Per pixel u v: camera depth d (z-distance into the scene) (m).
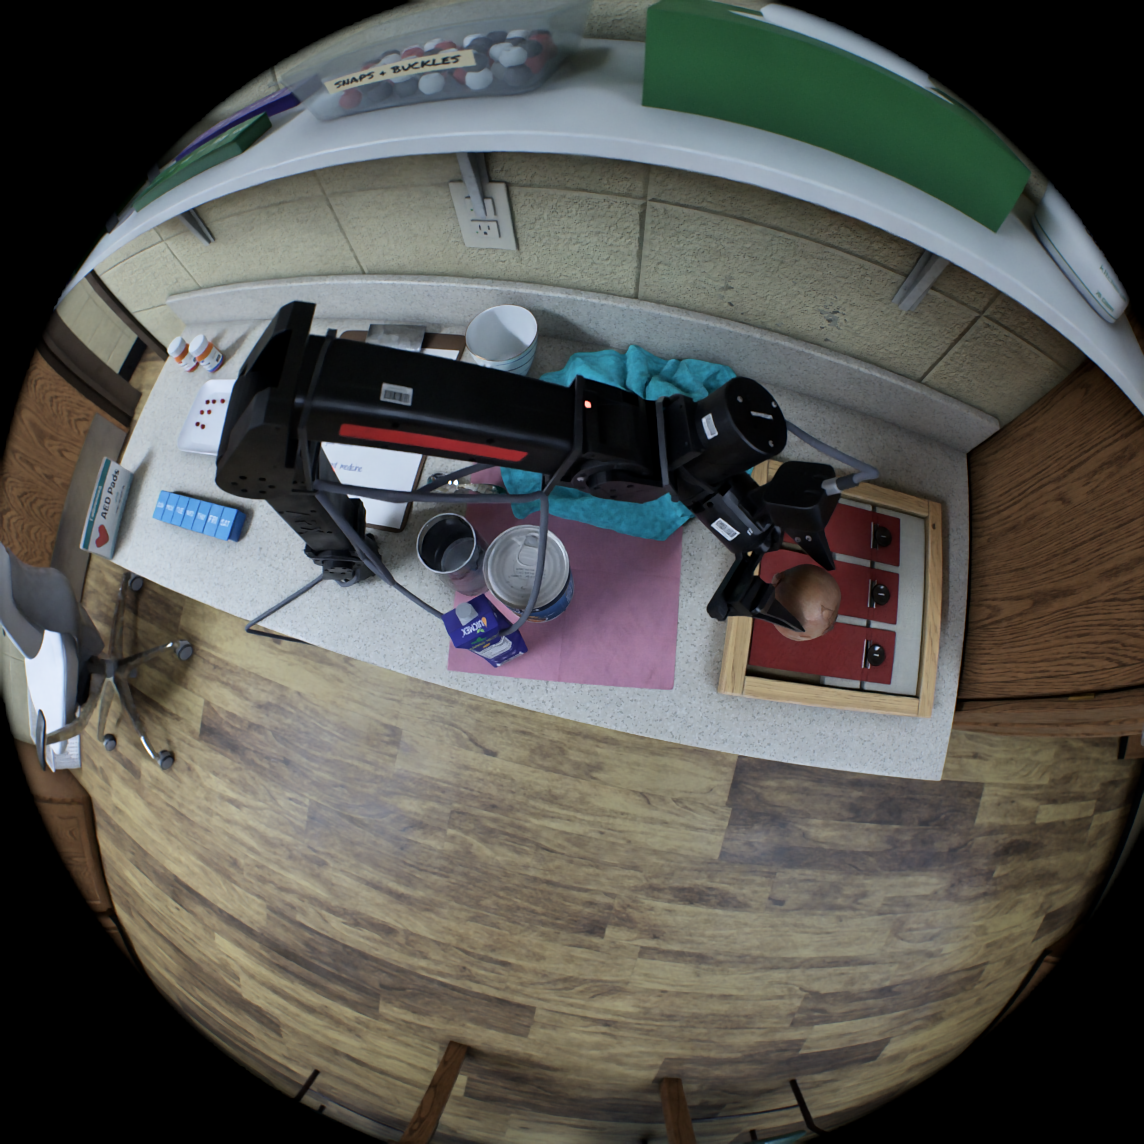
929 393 0.592
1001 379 0.513
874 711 0.578
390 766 1.317
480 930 1.219
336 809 1.288
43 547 1.108
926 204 0.198
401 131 0.210
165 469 0.689
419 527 0.660
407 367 0.280
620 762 1.321
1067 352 0.393
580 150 0.213
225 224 0.498
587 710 0.613
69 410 1.113
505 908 1.235
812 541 0.469
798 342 0.604
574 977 1.187
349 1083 1.022
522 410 0.319
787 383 0.683
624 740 1.333
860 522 0.631
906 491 0.667
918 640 0.602
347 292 0.661
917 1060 0.984
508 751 1.328
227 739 1.322
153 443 0.702
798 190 0.205
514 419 0.314
